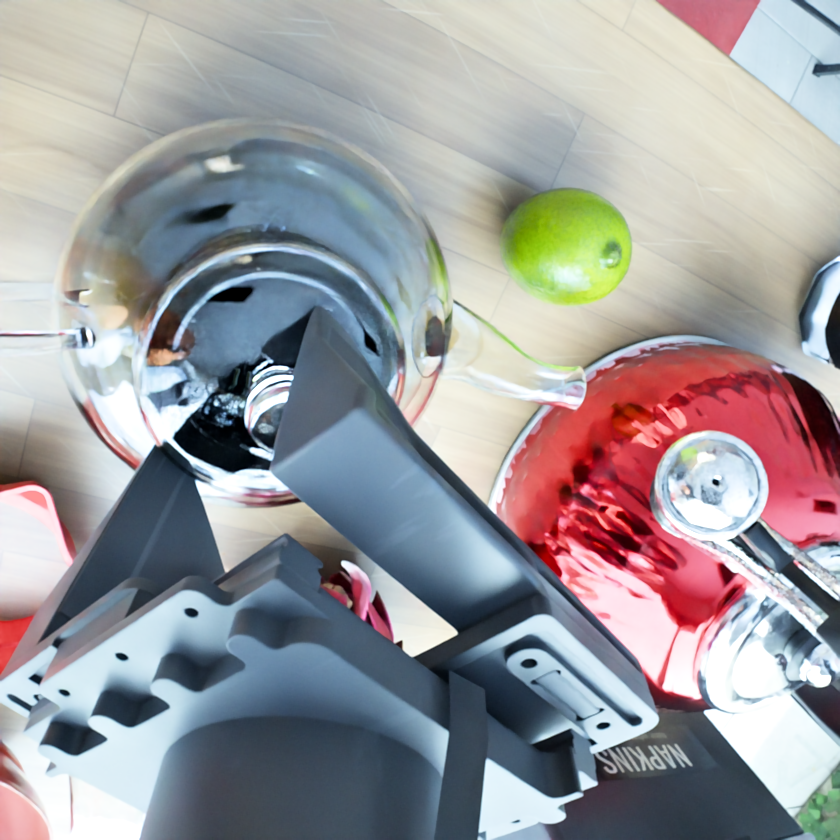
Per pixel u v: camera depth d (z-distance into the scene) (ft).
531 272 0.884
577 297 0.881
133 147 0.814
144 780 0.400
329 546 1.147
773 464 0.906
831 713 1.081
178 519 0.613
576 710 0.436
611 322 1.124
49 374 0.897
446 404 1.097
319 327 0.517
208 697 0.344
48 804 1.219
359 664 0.330
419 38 0.856
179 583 0.334
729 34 1.949
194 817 0.308
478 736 0.357
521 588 0.401
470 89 0.902
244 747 0.337
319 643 0.318
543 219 0.854
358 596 0.988
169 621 0.338
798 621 0.922
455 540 0.381
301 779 0.320
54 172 0.798
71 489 0.974
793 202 1.132
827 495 0.913
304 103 0.851
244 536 1.091
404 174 0.927
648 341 1.147
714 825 1.131
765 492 0.741
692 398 0.963
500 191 0.976
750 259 1.155
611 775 1.187
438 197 0.954
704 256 1.124
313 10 0.806
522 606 0.397
